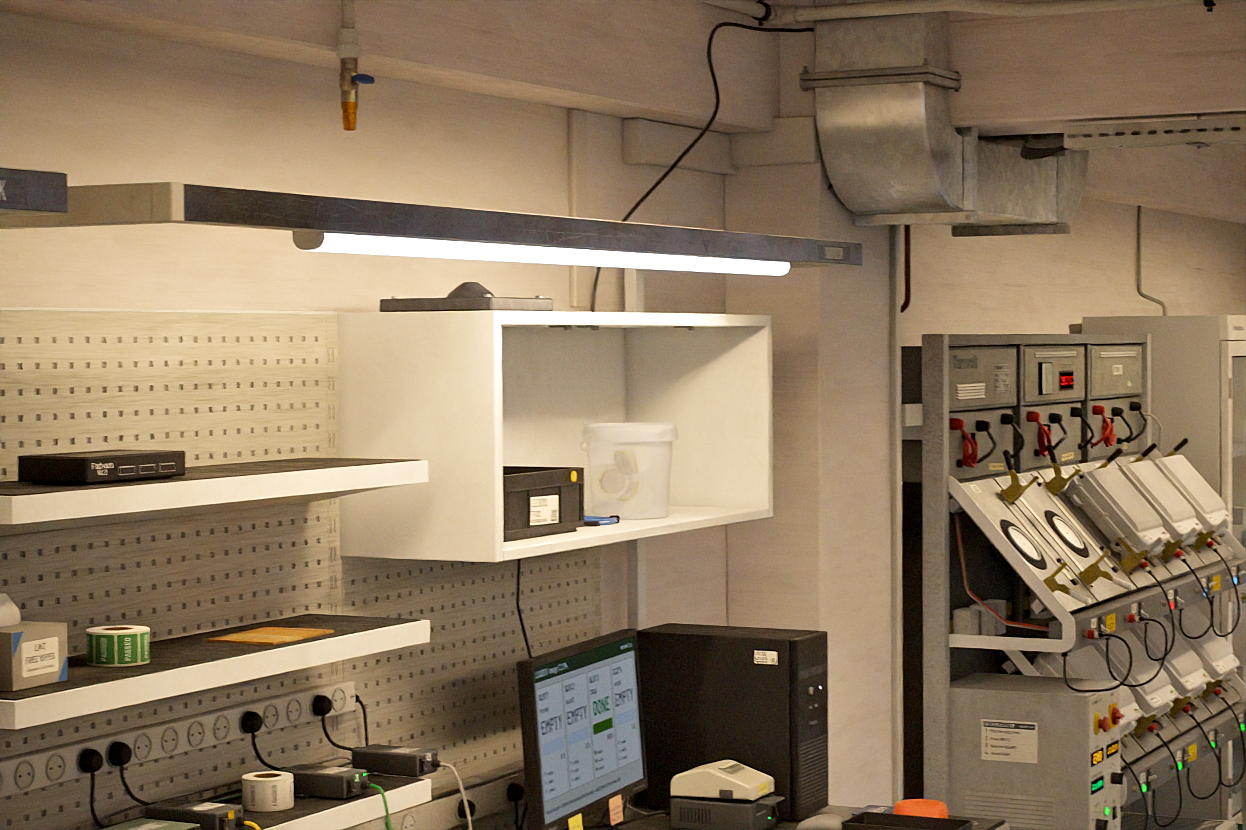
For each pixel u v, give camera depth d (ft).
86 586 12.119
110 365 12.271
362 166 14.654
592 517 15.808
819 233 18.879
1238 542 26.048
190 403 12.856
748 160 18.972
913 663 23.110
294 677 13.719
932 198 18.785
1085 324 27.339
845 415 19.364
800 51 18.895
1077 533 22.502
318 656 12.543
